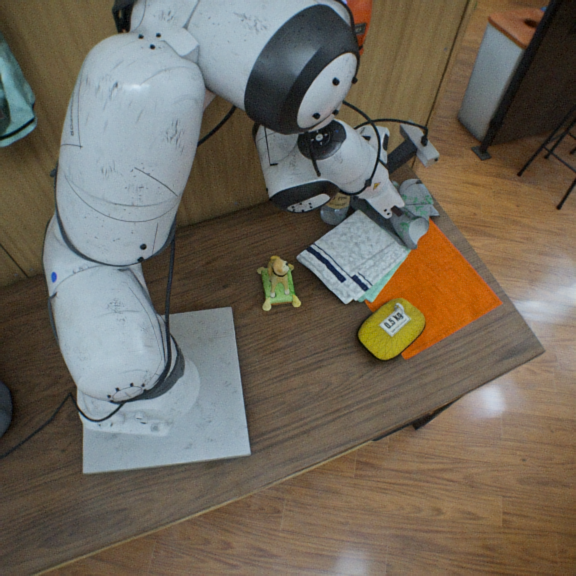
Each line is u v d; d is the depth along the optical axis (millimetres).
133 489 705
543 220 2003
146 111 286
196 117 320
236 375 801
